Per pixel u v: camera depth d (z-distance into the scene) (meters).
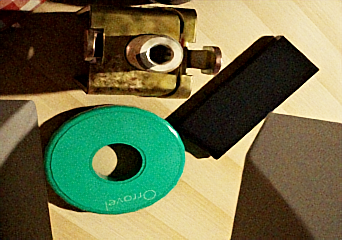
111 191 0.223
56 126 0.218
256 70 0.233
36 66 0.209
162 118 0.224
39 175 0.081
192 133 0.230
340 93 0.259
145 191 0.228
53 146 0.211
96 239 0.236
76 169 0.216
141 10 0.164
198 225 0.252
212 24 0.229
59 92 0.215
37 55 0.208
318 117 0.258
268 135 0.063
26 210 0.072
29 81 0.210
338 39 0.251
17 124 0.066
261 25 0.236
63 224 0.229
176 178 0.232
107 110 0.214
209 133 0.233
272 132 0.065
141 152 0.224
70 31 0.210
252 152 0.056
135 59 0.152
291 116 0.075
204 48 0.170
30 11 0.191
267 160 0.054
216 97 0.230
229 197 0.253
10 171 0.063
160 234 0.246
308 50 0.247
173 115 0.233
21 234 0.069
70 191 0.217
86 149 0.215
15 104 0.070
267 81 0.236
